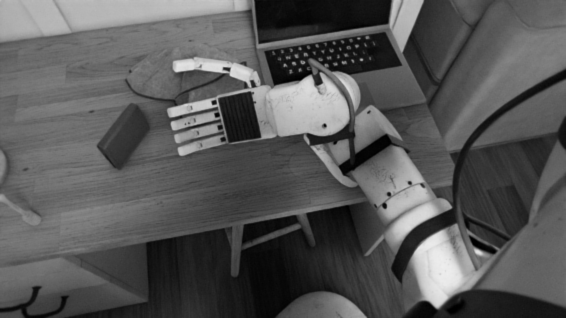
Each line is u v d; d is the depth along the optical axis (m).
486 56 1.124
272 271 1.393
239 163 0.753
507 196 1.553
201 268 1.392
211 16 0.944
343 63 0.857
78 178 0.730
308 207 0.714
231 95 0.573
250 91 0.563
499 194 1.557
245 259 1.411
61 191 0.717
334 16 0.862
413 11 1.066
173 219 0.696
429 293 0.400
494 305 0.092
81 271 0.846
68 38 0.901
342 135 0.503
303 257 1.420
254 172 0.744
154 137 0.777
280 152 0.766
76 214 0.696
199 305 1.332
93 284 0.959
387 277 1.391
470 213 1.515
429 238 0.431
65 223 0.688
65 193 0.715
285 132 0.518
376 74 0.847
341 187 0.733
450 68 1.324
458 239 0.438
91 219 0.692
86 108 0.807
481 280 0.122
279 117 0.515
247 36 0.914
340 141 0.525
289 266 1.403
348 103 0.466
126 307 1.323
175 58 0.842
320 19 0.859
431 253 0.433
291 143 0.777
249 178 0.738
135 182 0.729
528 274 0.100
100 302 1.151
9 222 0.686
